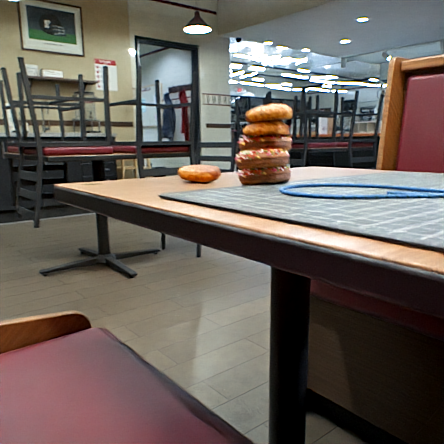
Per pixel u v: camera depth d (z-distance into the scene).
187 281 2.556
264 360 1.635
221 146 3.328
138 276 2.658
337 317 1.152
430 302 0.250
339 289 1.080
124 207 0.544
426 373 0.977
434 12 5.156
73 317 0.819
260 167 0.667
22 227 4.206
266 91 15.889
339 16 5.290
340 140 3.791
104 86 2.335
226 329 1.905
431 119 1.336
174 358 1.655
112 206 0.571
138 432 0.524
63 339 0.771
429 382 0.974
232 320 1.999
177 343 1.777
